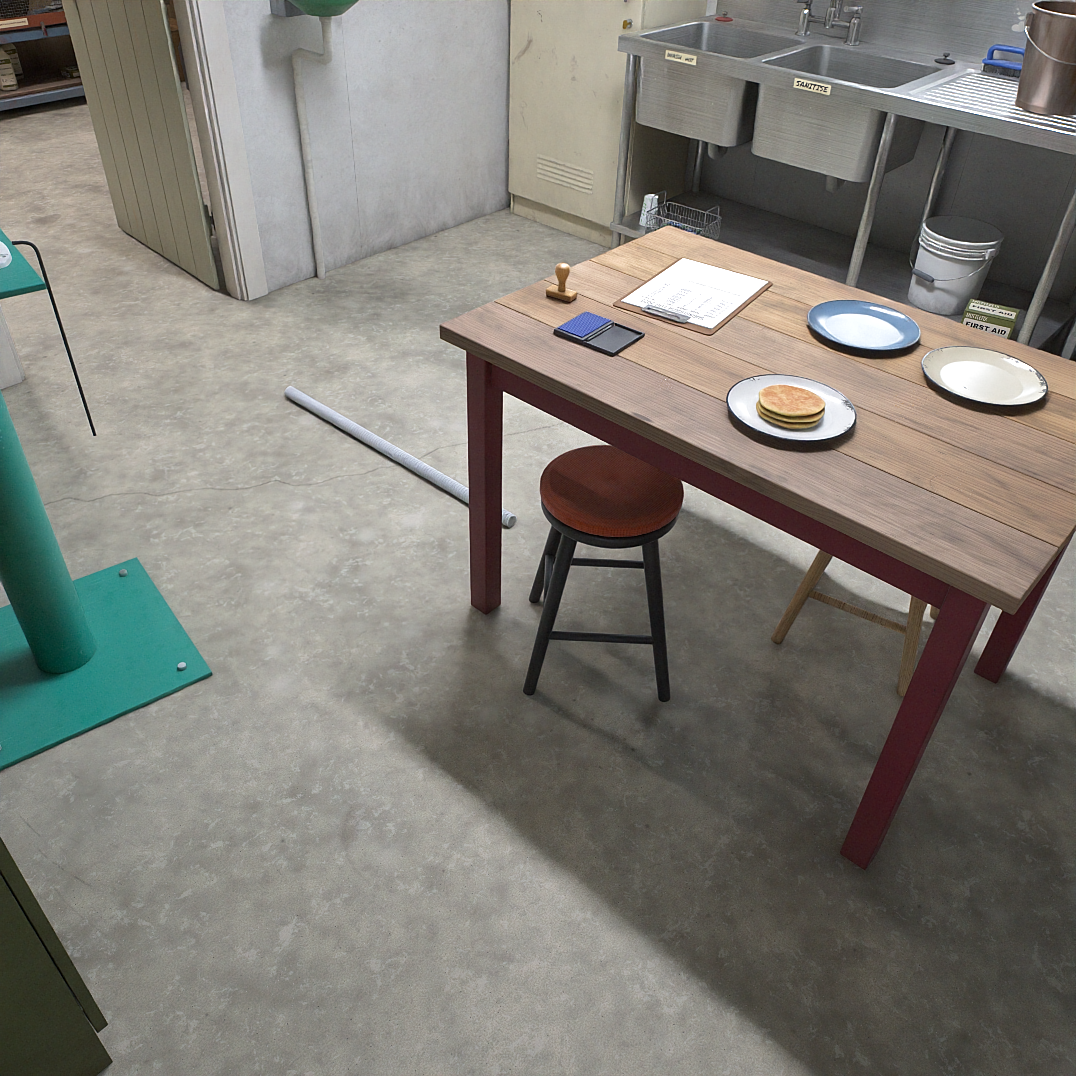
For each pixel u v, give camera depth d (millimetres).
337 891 1739
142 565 2427
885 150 2973
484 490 2082
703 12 3784
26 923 1223
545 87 3964
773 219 3917
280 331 3456
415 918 1702
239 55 3192
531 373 1753
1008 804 1933
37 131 5229
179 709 2062
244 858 1785
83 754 1960
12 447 1795
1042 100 2729
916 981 1639
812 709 2117
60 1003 1341
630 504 1884
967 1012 1600
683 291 2016
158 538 2514
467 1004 1586
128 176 3834
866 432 1607
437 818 1867
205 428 2937
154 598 2315
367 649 2220
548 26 3815
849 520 1418
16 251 1656
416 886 1751
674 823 1874
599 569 2470
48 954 1331
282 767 1951
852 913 1735
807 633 2307
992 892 1777
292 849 1803
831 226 3863
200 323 3487
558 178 4136
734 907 1738
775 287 2060
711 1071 1514
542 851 1817
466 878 1767
